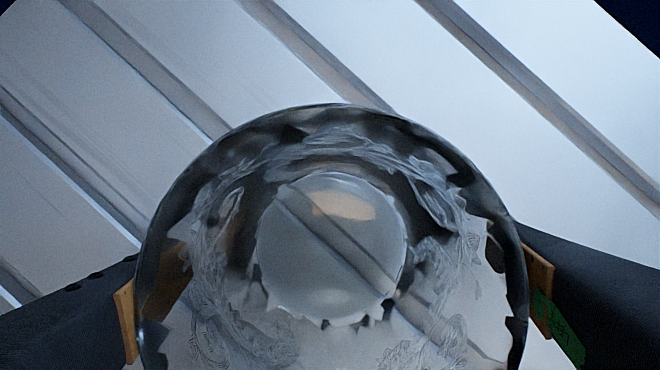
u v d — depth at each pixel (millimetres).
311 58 195
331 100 183
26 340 62
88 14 195
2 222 180
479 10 184
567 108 185
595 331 65
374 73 183
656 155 183
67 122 181
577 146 184
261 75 183
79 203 180
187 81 182
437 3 192
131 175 181
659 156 183
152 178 181
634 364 56
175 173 181
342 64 184
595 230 182
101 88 182
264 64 183
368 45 184
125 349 81
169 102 183
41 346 61
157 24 183
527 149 183
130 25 183
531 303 84
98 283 82
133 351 81
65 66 182
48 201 180
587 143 195
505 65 192
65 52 182
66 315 69
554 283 76
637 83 184
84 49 182
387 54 183
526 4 185
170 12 183
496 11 184
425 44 184
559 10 185
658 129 184
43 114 181
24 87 182
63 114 181
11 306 179
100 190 193
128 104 182
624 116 184
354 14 184
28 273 179
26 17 183
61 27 183
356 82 185
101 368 73
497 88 183
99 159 181
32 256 180
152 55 183
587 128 185
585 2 185
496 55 191
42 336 63
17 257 179
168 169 181
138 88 182
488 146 183
